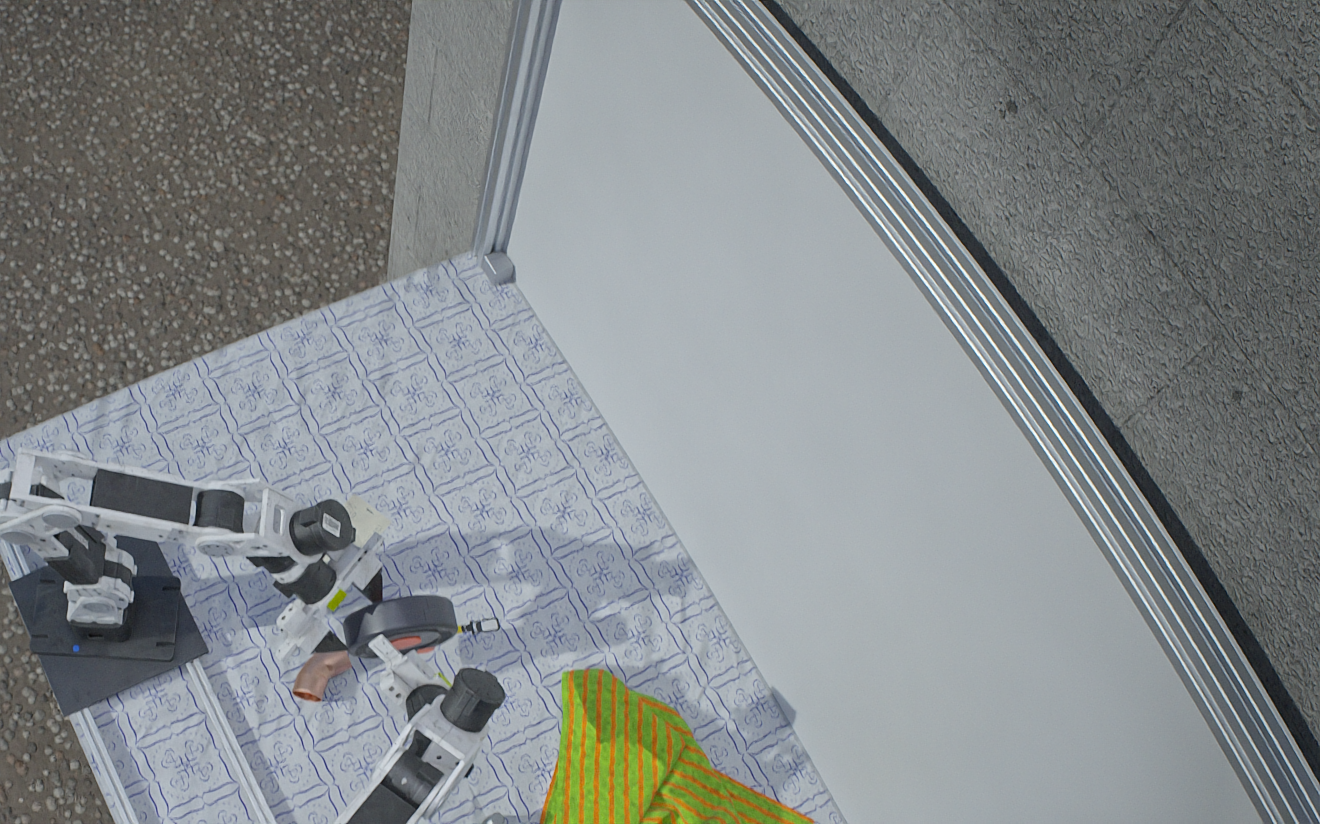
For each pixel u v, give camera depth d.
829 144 1.138
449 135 2.189
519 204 1.935
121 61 3.299
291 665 1.851
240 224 3.095
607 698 1.786
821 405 1.415
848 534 1.473
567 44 1.577
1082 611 1.122
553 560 1.907
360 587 1.620
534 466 1.963
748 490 1.660
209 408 2.000
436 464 1.964
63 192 3.137
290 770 1.796
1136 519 0.989
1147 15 0.841
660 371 1.751
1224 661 0.944
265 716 1.824
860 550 1.462
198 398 2.007
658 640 1.862
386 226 3.091
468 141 2.131
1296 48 0.731
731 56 1.274
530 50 1.622
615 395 1.919
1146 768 1.108
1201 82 0.825
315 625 1.608
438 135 2.231
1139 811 1.139
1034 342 1.048
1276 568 0.959
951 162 1.135
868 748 1.625
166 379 2.019
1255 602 0.997
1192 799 1.057
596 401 1.992
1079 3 0.898
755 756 1.798
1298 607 0.949
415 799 1.376
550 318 2.017
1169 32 0.832
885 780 1.612
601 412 1.992
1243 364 0.910
